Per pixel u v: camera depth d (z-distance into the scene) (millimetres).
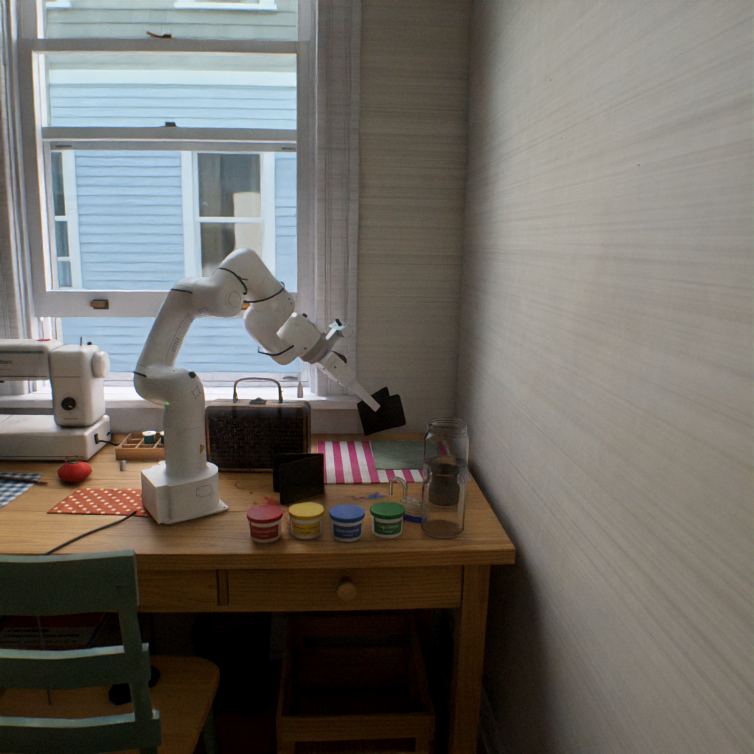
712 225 570
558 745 948
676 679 621
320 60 1561
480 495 1336
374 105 1614
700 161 587
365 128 1624
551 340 1009
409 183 1661
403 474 1442
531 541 1103
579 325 892
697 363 596
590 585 844
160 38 1584
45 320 1786
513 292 1224
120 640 1624
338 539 1117
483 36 1456
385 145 1636
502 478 1299
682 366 623
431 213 1681
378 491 1349
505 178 1278
